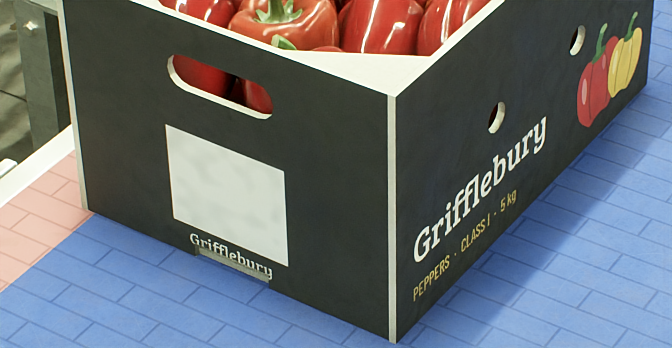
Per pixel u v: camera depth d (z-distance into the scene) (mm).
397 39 1491
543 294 1481
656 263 1508
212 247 1506
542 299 1477
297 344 1441
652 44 1751
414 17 1503
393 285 1407
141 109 1468
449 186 1427
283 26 1459
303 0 1490
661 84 1701
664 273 1498
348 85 1327
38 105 2035
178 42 1405
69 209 1575
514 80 1462
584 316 1460
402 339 1444
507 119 1475
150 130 1475
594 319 1458
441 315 1464
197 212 1494
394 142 1330
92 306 1480
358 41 1489
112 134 1505
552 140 1563
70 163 1625
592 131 1630
